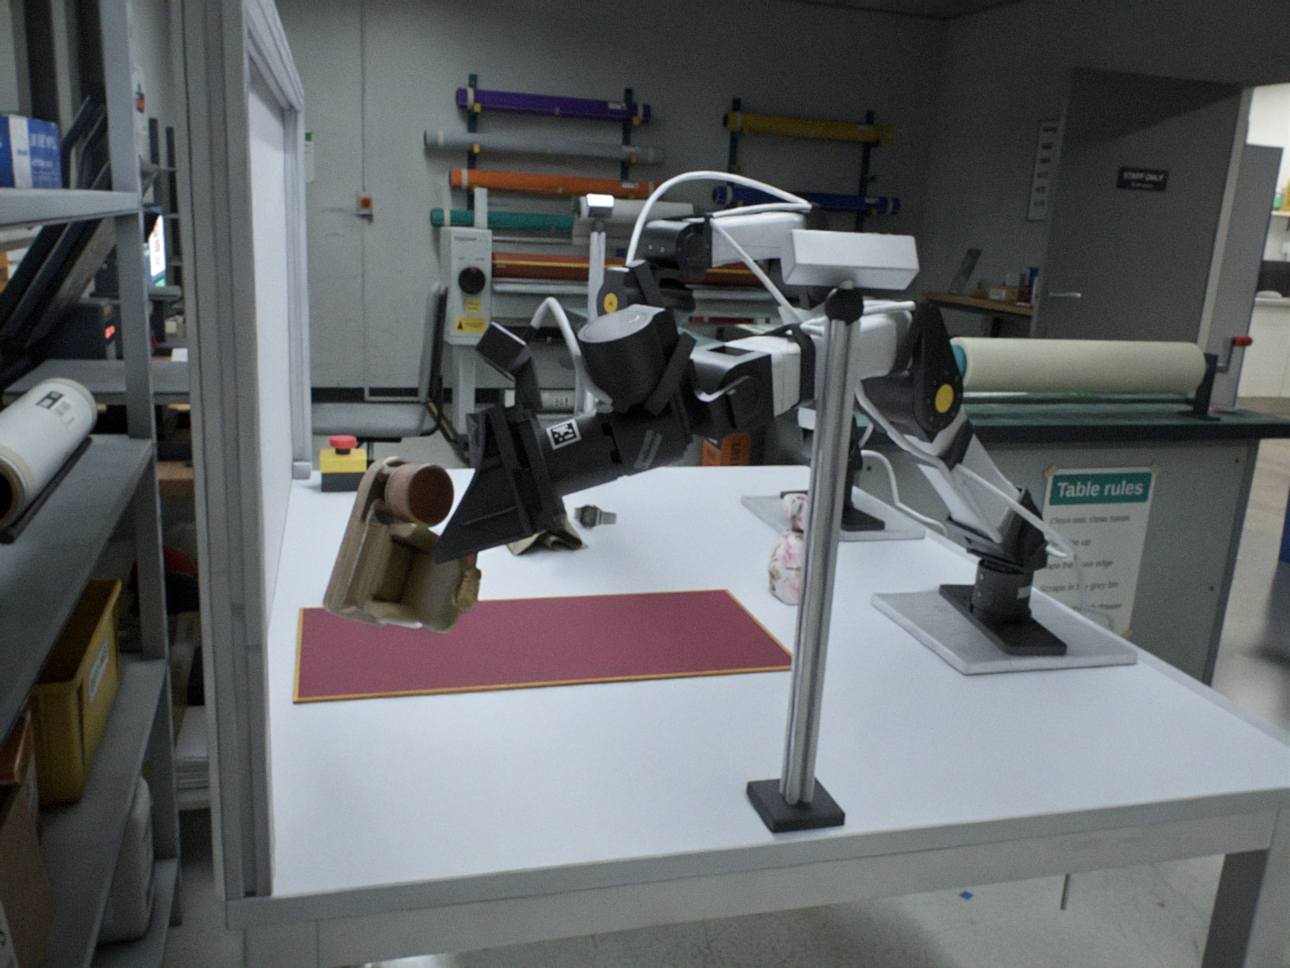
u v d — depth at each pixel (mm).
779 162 7418
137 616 2919
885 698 1064
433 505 882
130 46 1600
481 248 5321
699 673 1088
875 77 7469
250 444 637
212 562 648
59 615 1038
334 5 6358
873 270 736
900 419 1026
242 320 618
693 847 796
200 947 1911
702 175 1429
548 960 1928
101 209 1329
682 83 7083
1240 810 928
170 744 1875
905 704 1054
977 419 2343
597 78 6913
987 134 7106
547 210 7030
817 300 1484
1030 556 1180
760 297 5687
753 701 1041
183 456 2013
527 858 771
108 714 1621
